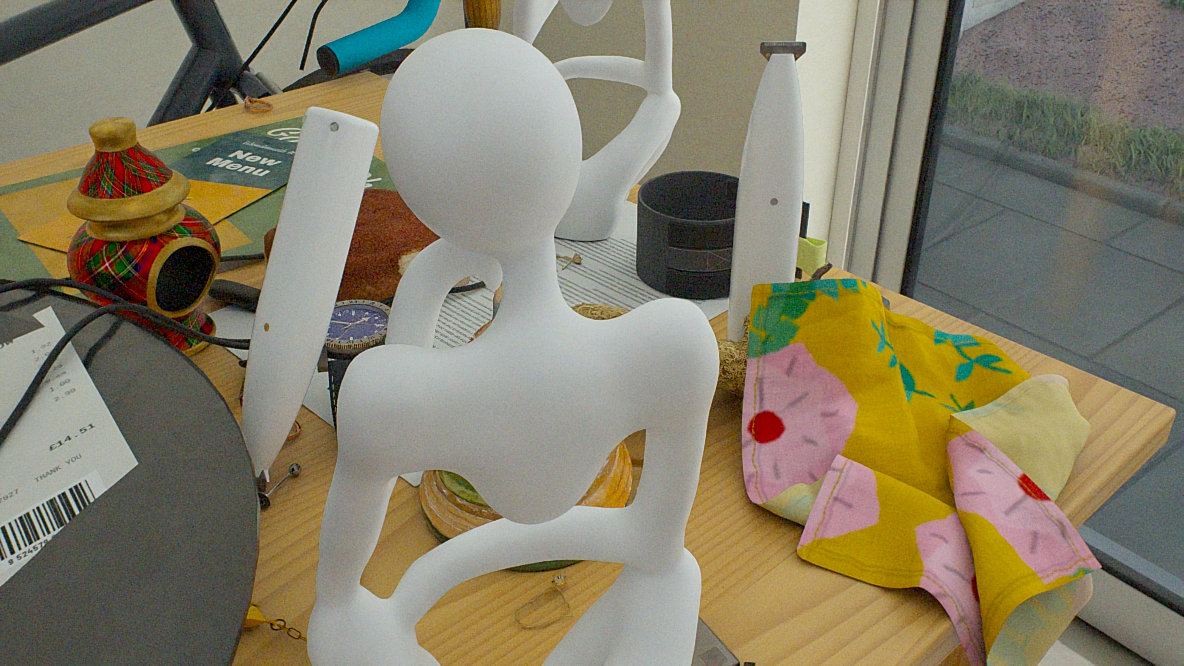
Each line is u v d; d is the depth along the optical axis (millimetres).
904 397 528
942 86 1329
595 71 712
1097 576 1376
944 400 559
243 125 899
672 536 321
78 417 444
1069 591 458
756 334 528
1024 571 442
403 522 486
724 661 407
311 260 481
